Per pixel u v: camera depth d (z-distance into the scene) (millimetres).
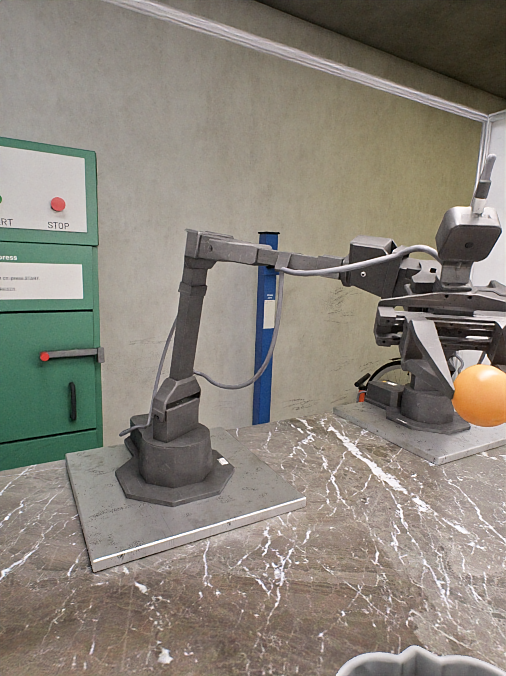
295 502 713
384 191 2851
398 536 657
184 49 2048
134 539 600
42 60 1771
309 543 633
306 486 795
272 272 2295
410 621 500
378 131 2736
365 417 1117
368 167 2746
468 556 617
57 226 1413
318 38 2401
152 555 595
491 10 2190
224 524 648
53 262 1431
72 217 1431
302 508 723
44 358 1414
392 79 2719
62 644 454
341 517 701
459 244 397
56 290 1450
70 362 1514
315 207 2592
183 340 709
